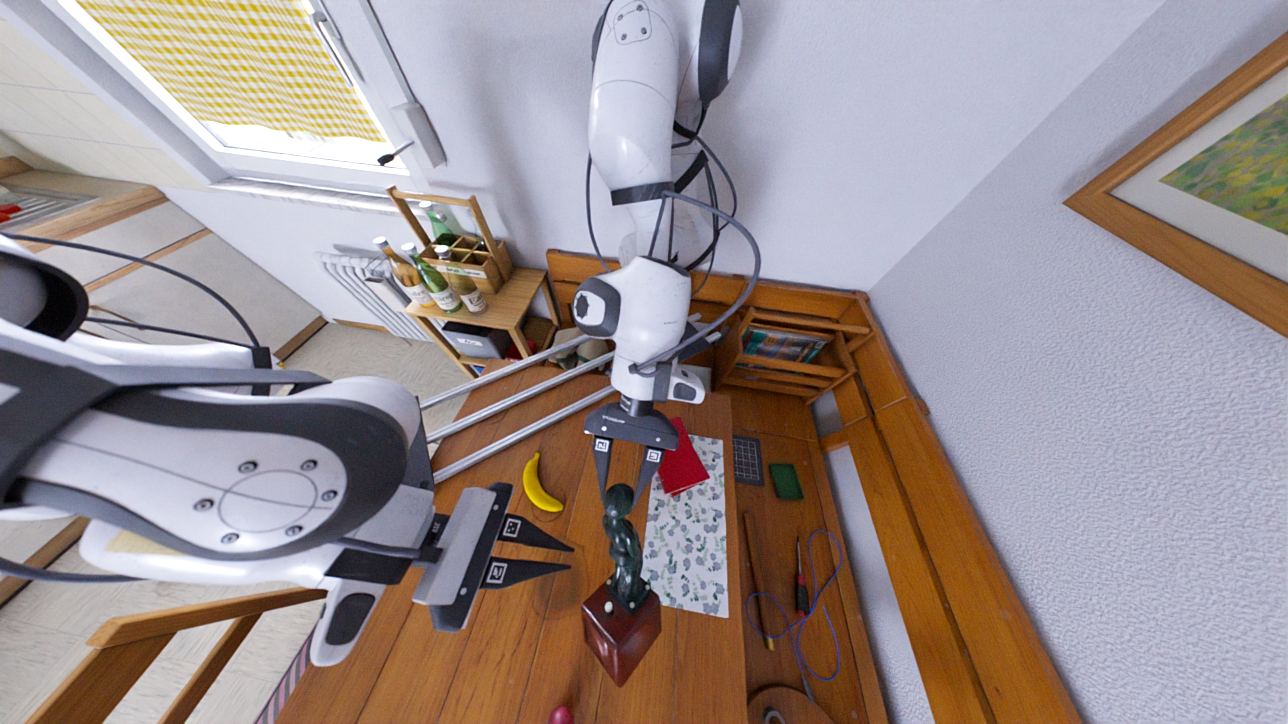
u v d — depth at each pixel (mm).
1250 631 321
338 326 1843
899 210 766
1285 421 321
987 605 512
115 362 136
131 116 894
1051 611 467
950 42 520
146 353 329
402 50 654
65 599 1019
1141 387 417
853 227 822
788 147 689
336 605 211
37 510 291
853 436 888
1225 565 340
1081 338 483
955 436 649
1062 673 446
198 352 363
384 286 1156
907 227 798
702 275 1000
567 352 1119
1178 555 369
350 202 1024
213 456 134
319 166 985
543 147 777
